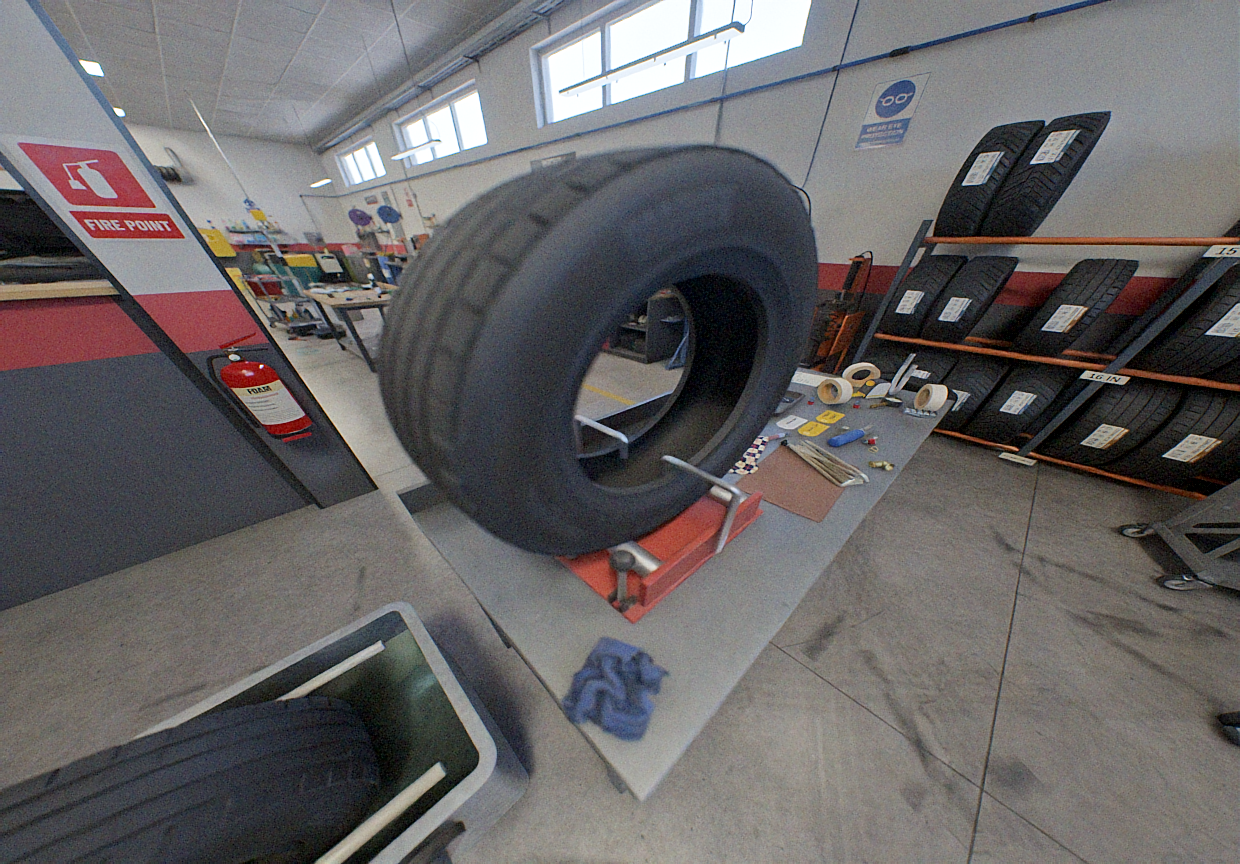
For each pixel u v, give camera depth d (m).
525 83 3.952
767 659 1.194
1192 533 1.574
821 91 2.399
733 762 0.958
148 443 1.358
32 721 1.030
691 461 0.619
